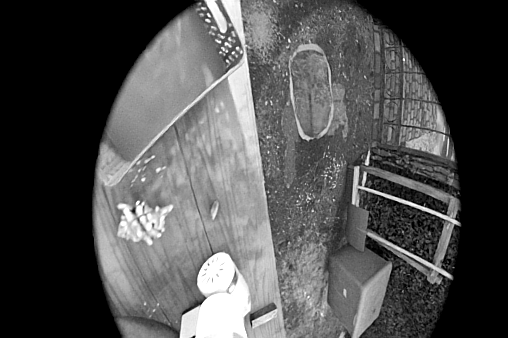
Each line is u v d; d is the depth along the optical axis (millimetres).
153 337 360
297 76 1153
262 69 1030
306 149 1381
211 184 377
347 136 1561
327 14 1096
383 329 2388
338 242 2010
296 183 1437
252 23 908
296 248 1684
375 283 1598
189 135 325
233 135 368
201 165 354
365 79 1460
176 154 324
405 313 1923
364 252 1926
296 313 2046
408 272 1765
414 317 1840
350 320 1879
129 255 330
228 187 398
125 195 296
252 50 964
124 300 347
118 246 313
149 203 324
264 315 565
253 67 1001
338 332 2940
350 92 1422
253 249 489
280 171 1326
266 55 1010
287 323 2022
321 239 1833
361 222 1736
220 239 428
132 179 296
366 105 1564
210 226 405
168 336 401
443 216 1072
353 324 1750
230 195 406
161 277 381
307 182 1493
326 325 2580
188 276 415
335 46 1214
